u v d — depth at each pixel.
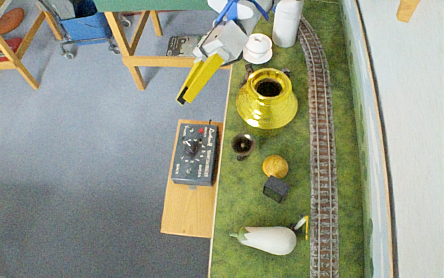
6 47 1.567
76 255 1.534
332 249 0.822
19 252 1.495
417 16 0.631
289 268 0.798
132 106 1.969
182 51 2.139
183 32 2.276
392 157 0.766
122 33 1.547
